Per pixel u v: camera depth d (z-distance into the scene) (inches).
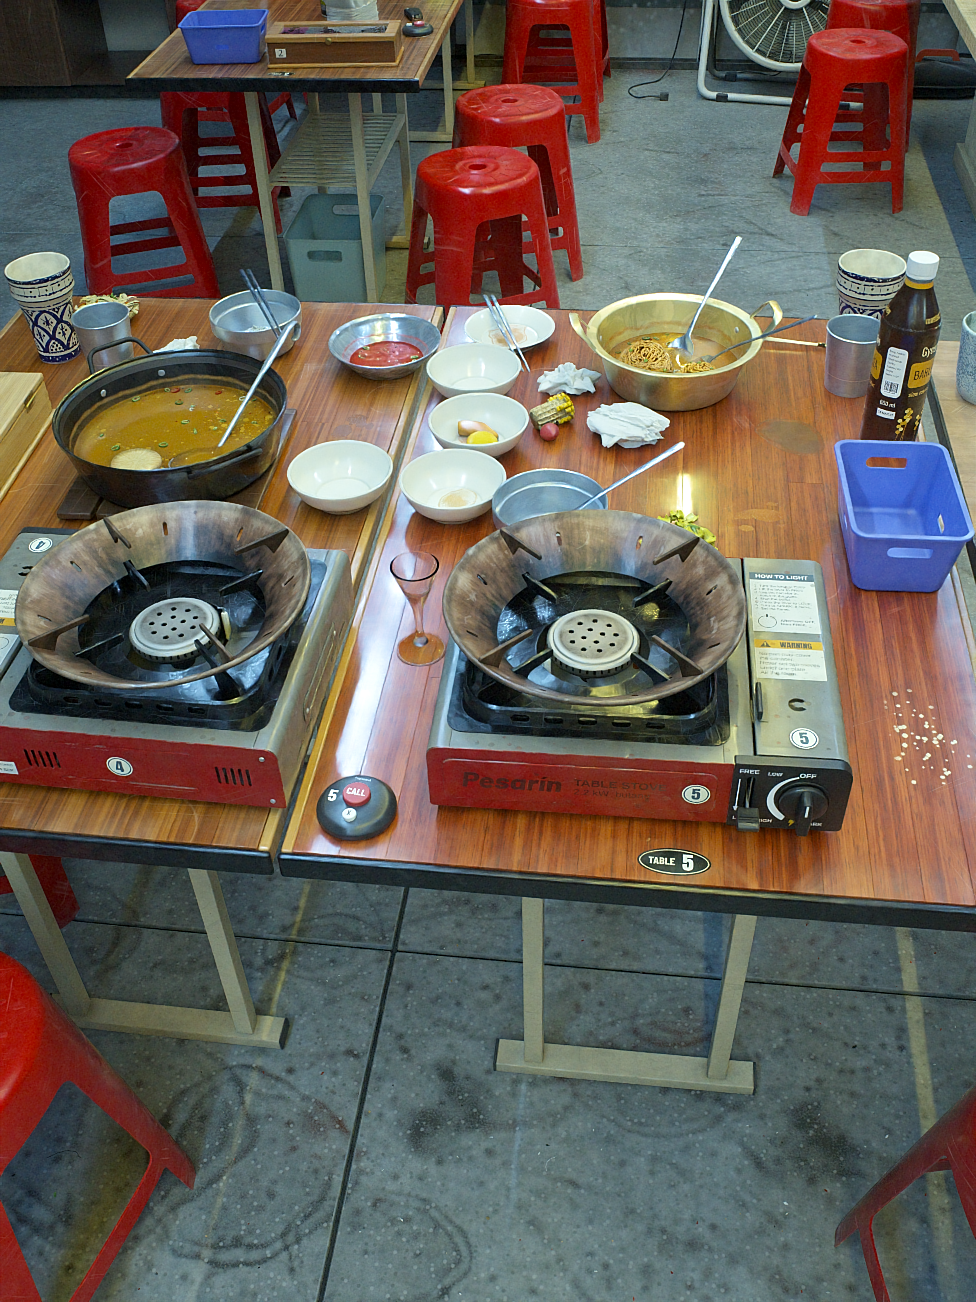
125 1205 64.36
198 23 110.85
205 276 131.28
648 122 176.93
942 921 41.84
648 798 43.33
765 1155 65.46
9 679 45.94
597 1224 63.05
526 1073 69.04
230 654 42.99
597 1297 60.40
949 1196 63.48
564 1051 69.19
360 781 45.51
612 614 47.06
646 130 174.61
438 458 59.67
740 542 56.46
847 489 53.44
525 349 69.35
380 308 74.11
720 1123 66.87
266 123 154.33
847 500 52.85
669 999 72.59
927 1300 59.73
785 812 42.59
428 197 117.31
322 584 49.51
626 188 159.55
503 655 45.09
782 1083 68.47
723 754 42.25
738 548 56.14
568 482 57.13
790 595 47.97
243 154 145.58
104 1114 68.16
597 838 44.16
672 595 47.25
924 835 43.82
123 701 44.15
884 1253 61.48
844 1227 60.96
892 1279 60.53
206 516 49.92
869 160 147.86
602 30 187.37
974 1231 46.97
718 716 43.48
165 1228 63.43
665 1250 61.98
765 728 42.83
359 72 106.58
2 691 45.47
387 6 121.39
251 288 71.11
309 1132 67.14
